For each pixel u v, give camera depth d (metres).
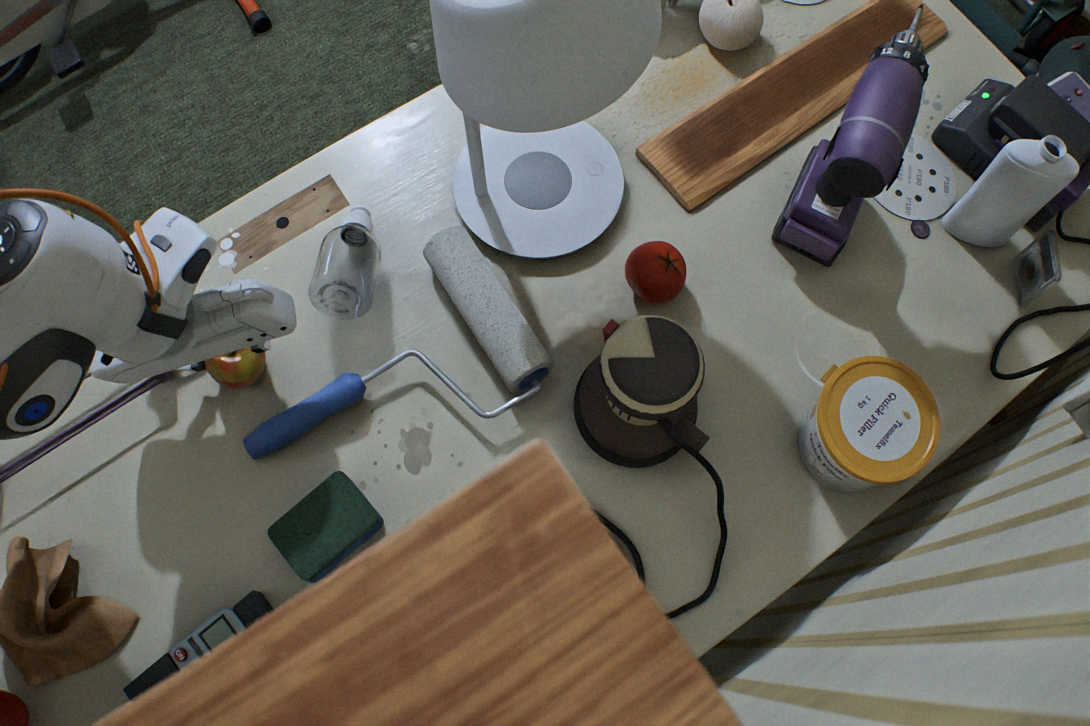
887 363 0.744
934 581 0.553
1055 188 0.763
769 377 0.840
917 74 0.674
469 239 0.843
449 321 0.858
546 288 0.871
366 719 0.199
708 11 0.934
